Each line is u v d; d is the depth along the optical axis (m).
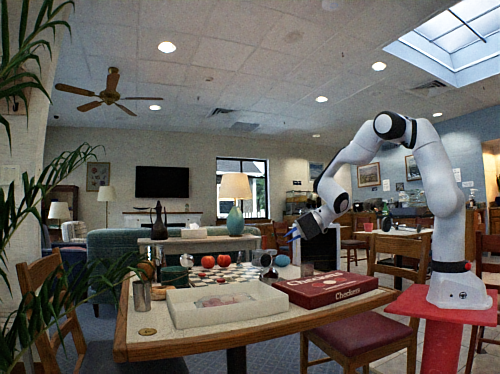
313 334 1.166
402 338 0.970
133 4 1.915
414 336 1.017
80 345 0.880
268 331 0.569
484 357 1.234
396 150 6.060
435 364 0.690
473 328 1.086
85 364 0.740
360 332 1.017
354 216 6.577
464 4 2.566
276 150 6.667
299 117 5.009
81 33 2.171
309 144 7.080
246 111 4.674
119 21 2.104
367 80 3.416
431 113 4.498
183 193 5.602
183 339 0.508
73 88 2.541
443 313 0.648
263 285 0.805
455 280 0.693
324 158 7.236
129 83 3.360
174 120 4.995
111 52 2.584
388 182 6.288
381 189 6.501
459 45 3.175
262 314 0.641
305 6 2.061
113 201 4.967
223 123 5.302
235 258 2.741
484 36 2.806
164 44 2.678
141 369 0.758
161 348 0.473
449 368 0.665
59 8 0.279
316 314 0.639
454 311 0.645
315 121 5.236
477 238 1.098
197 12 2.116
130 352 0.447
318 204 6.654
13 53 1.263
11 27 1.254
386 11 2.023
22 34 0.253
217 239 2.315
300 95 4.002
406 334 0.977
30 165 1.291
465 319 0.579
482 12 2.568
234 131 5.872
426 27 3.004
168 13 2.092
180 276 0.869
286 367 1.531
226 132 5.930
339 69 3.166
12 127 1.256
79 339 0.883
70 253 2.526
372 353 0.935
